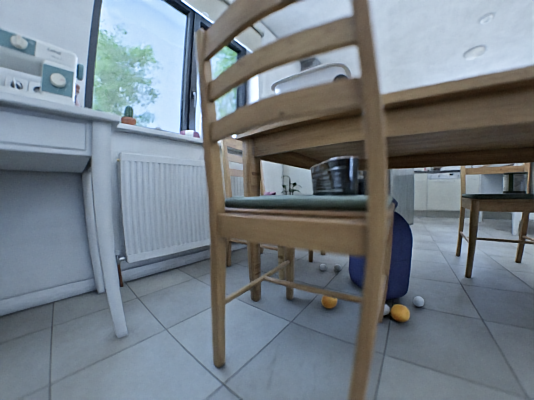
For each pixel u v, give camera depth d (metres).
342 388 0.386
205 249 1.422
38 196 0.659
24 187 0.619
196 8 1.190
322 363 0.468
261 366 0.466
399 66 2.516
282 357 0.498
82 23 0.716
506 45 1.793
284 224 0.359
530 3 1.260
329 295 0.517
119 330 0.534
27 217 0.629
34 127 0.373
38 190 0.658
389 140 0.776
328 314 0.704
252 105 0.343
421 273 0.985
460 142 0.727
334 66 0.695
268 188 2.038
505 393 0.301
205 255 1.409
